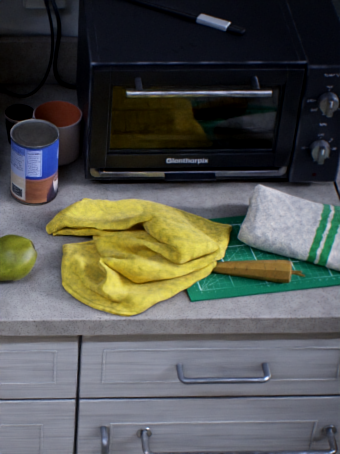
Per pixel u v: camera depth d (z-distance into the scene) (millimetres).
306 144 2085
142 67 1993
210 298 1943
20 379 2007
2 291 1955
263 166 2108
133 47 2028
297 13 2111
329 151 2078
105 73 1989
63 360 1984
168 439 2102
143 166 2101
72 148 2171
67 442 2100
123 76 1994
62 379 2010
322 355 1993
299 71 1996
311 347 1980
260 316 1921
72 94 2356
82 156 2214
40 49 2332
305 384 2031
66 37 2329
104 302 1933
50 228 2045
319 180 2131
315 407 2064
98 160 2091
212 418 2074
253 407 2061
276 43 2041
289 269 1950
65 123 2221
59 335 1951
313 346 1980
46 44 2326
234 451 2056
